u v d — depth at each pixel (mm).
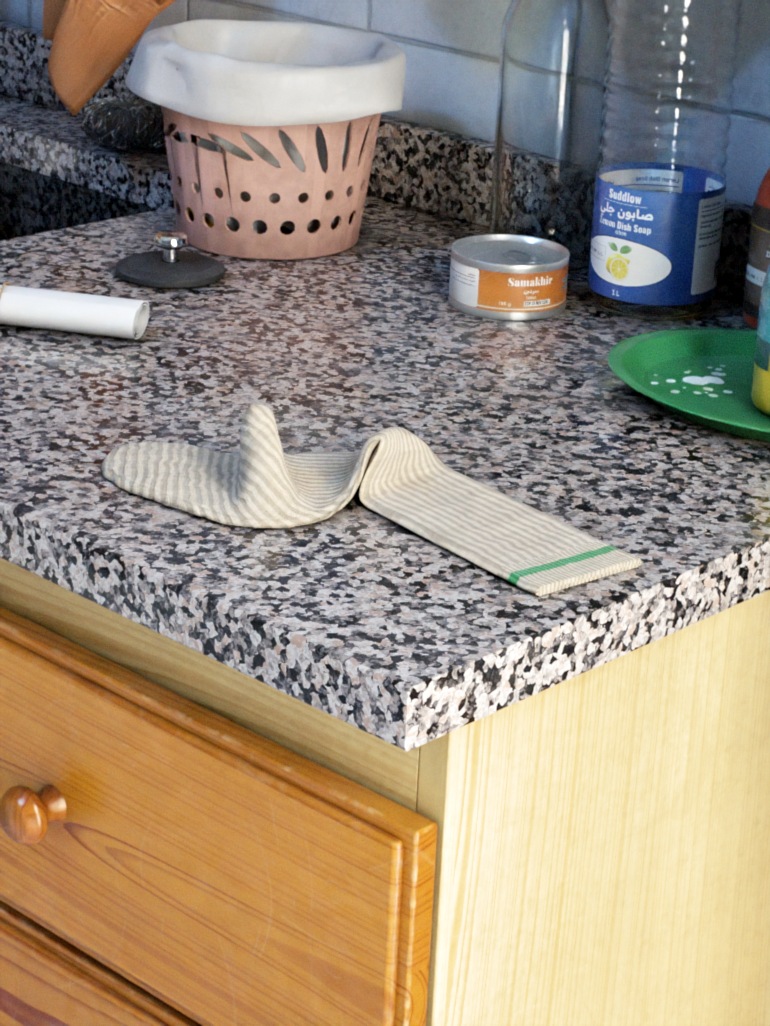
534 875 1139
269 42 1689
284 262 1611
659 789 1200
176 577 1103
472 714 1043
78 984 1272
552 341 1471
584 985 1201
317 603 1082
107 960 1248
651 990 1252
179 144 1604
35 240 1634
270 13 1855
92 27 1741
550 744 1117
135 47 1973
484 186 1711
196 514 1171
